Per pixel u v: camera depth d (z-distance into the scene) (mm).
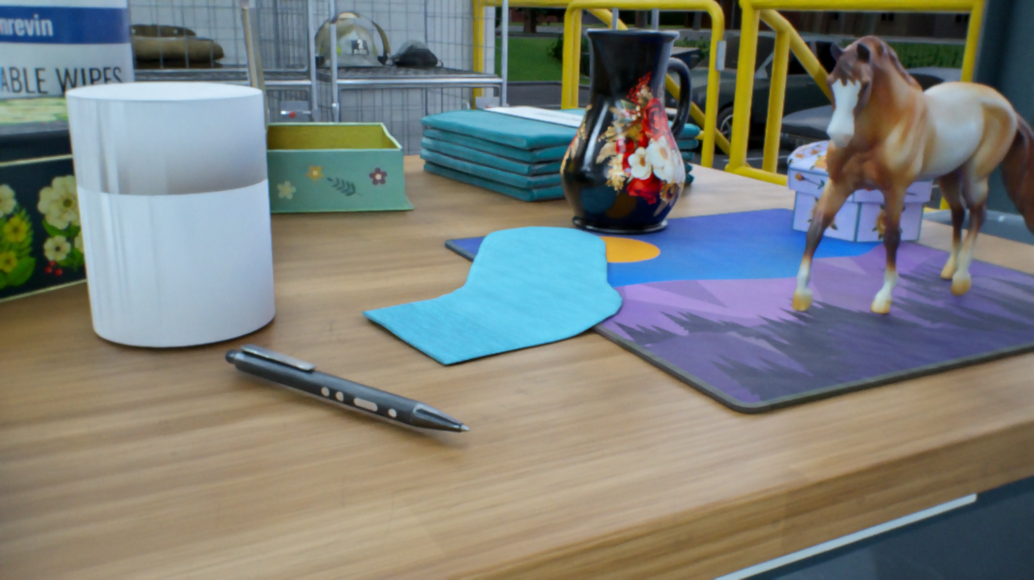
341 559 286
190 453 351
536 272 588
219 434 367
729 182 960
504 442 366
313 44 3098
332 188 771
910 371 443
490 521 309
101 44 759
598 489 332
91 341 464
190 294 449
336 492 325
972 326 512
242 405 394
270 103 3901
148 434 365
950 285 591
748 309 532
